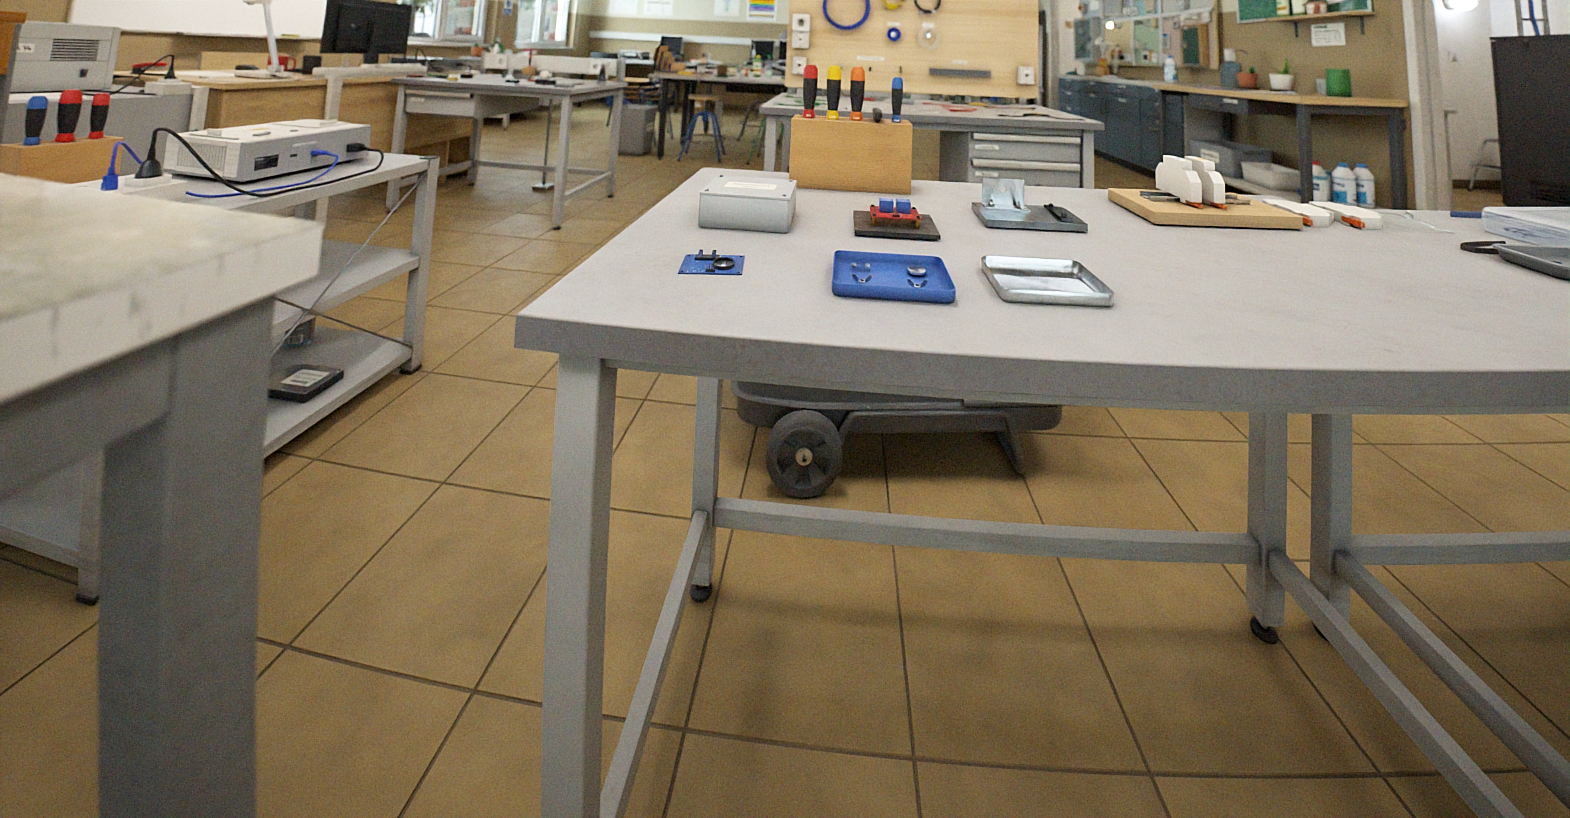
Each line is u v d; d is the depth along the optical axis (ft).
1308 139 8.229
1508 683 2.180
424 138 9.533
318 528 2.820
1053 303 1.489
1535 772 1.579
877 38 7.846
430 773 1.814
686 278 1.569
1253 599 2.540
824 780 1.917
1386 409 1.249
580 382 1.346
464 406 4.009
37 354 0.420
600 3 27.137
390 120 8.764
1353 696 2.187
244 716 0.587
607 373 1.396
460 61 10.987
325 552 2.681
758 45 25.658
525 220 8.447
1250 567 2.585
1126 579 2.836
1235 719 2.127
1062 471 3.672
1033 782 1.922
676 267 1.645
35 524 2.312
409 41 15.926
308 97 7.306
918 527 2.650
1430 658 1.983
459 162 10.975
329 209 8.229
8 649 1.918
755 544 3.006
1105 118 16.174
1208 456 3.820
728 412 4.184
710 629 2.504
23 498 2.436
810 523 2.679
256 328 0.643
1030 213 2.280
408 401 3.999
